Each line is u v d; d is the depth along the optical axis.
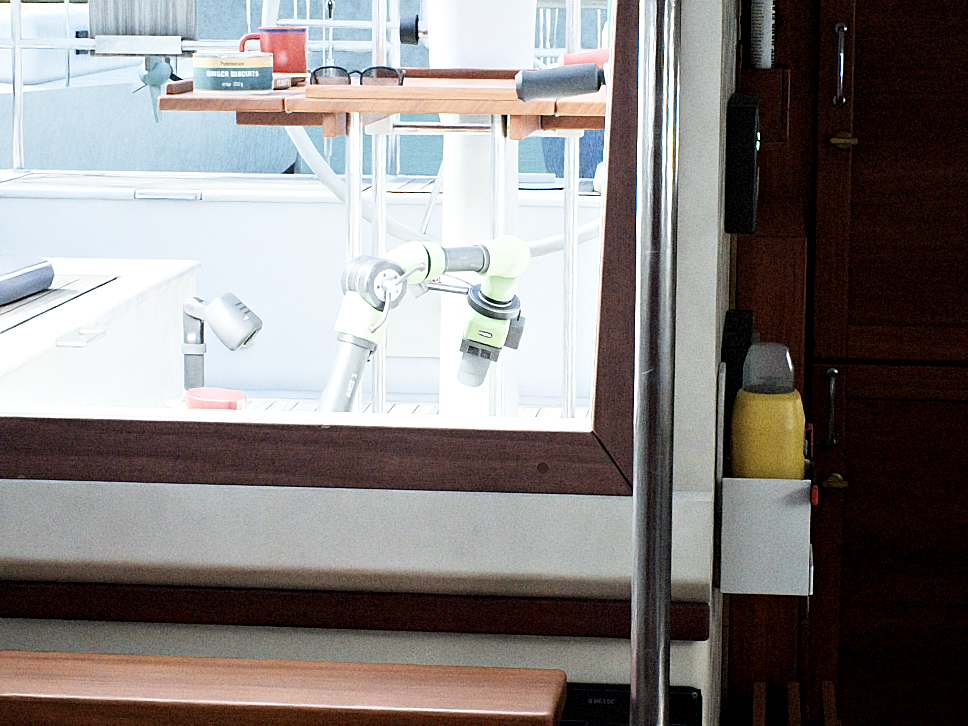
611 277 2.350
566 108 3.917
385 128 4.682
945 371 3.750
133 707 2.213
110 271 4.238
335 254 5.750
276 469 2.407
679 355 2.373
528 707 2.195
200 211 5.769
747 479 2.480
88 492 2.423
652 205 2.106
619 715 2.421
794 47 3.727
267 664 2.325
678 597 2.392
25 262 3.921
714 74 2.335
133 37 6.139
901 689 3.826
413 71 4.658
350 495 2.397
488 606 2.408
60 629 2.472
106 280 4.119
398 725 2.190
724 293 2.828
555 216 5.687
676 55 2.094
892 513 3.791
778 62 3.732
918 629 3.811
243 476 2.412
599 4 6.101
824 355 3.765
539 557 2.383
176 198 5.719
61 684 2.256
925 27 3.691
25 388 3.408
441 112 3.934
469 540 2.389
